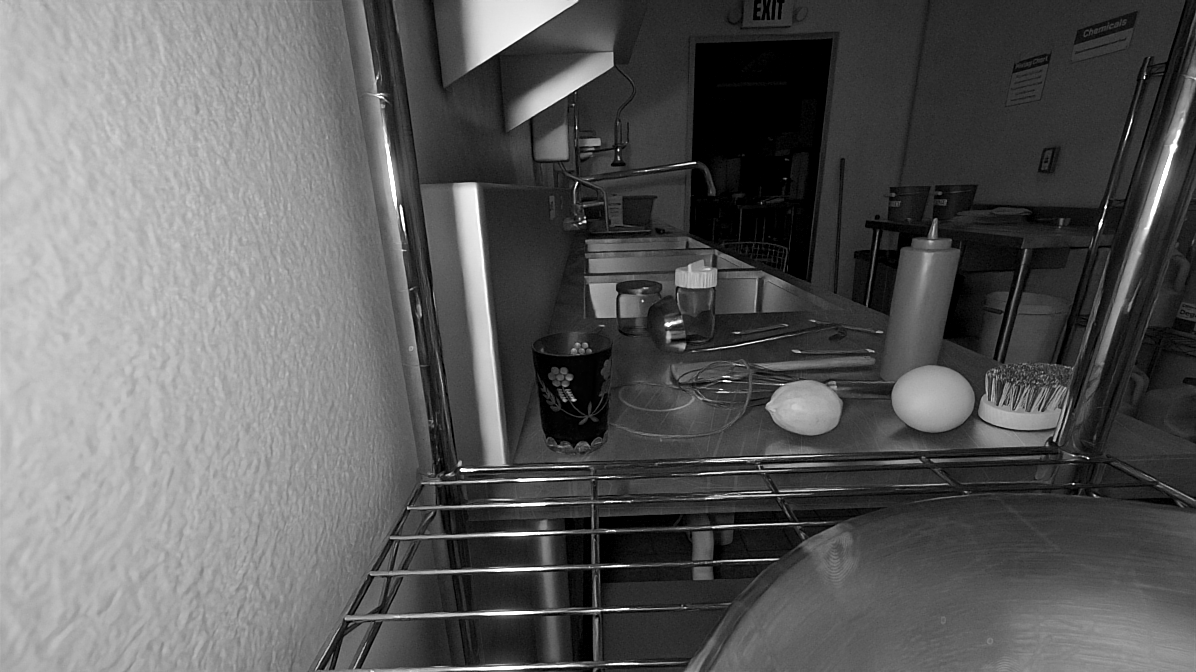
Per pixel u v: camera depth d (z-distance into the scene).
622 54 0.718
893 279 3.158
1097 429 0.300
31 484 0.105
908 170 3.420
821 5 3.165
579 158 2.243
